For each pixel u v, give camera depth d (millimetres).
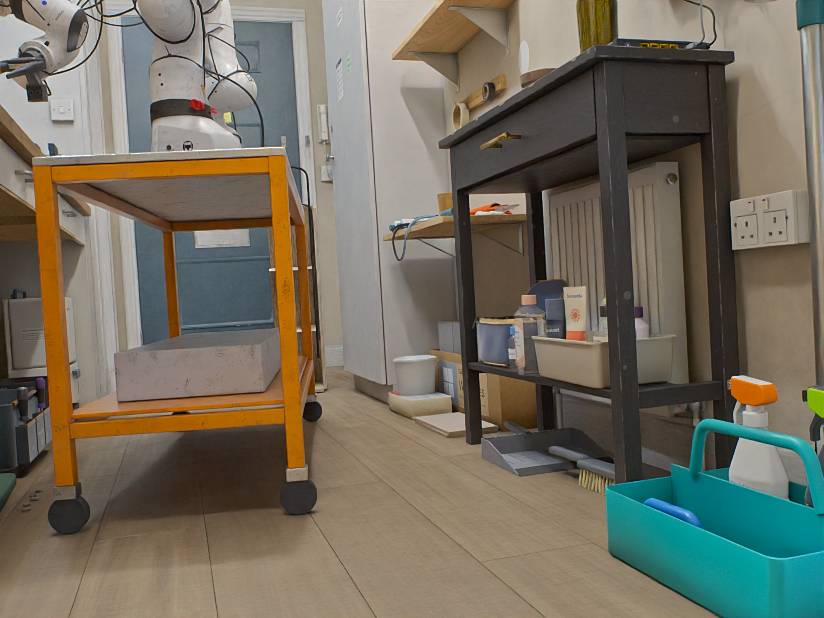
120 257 4204
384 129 2766
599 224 1721
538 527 1308
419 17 2799
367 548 1252
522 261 2287
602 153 1325
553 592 1028
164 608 1050
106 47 4171
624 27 1707
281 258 1448
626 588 1027
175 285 2497
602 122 1318
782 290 1312
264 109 4418
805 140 1133
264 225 2522
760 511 1016
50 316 1408
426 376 2576
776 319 1330
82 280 3298
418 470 1777
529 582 1068
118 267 4202
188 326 4307
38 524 1503
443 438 2141
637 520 1076
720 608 916
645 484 1188
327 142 4504
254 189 1867
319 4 4502
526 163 1625
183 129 1571
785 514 973
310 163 4483
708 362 1510
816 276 1127
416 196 2803
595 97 1334
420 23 2385
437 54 2662
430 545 1249
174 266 2496
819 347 1130
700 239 1509
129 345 4205
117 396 1572
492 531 1301
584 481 1540
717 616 925
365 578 1120
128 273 4203
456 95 2710
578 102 1388
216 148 1560
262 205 2193
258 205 2187
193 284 4316
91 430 1422
